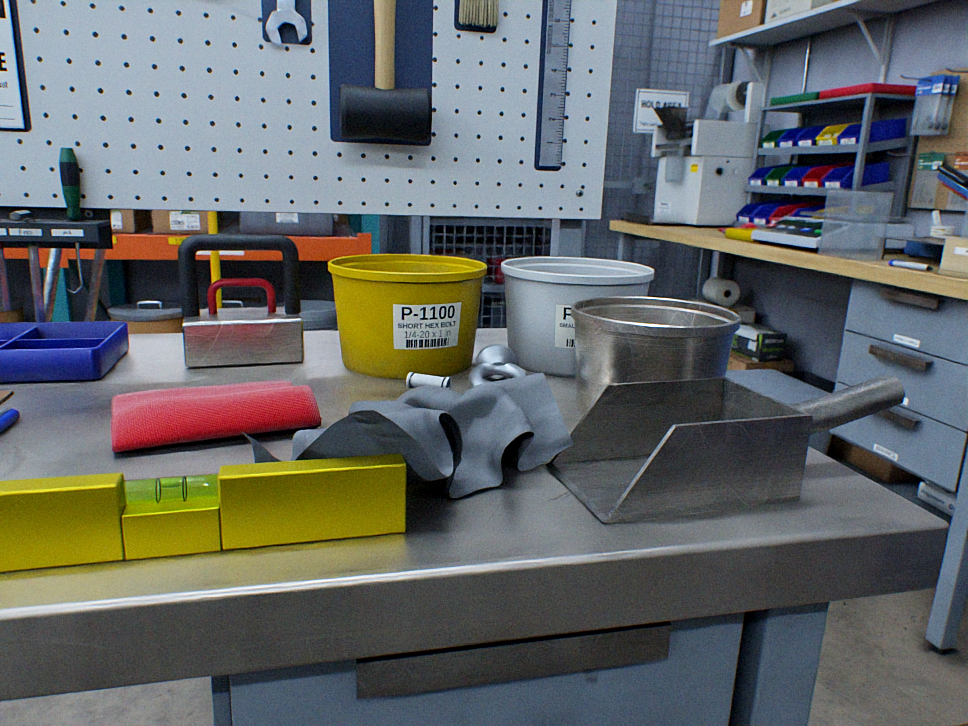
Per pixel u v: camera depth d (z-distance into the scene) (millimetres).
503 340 846
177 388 597
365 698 381
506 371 647
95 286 2065
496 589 359
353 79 755
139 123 719
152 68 709
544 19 784
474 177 810
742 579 394
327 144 765
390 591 345
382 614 348
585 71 809
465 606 357
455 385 658
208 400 508
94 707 1484
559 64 794
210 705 1501
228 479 352
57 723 1439
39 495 330
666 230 2920
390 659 378
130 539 346
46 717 1453
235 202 758
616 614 380
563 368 695
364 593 342
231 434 497
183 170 739
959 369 1673
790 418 424
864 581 416
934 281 1681
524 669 400
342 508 371
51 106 698
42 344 666
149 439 475
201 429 488
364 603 344
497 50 781
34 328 708
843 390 490
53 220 718
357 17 741
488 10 755
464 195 813
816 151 2677
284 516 364
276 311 734
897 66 2588
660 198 3397
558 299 674
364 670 376
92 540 342
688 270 4039
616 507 404
